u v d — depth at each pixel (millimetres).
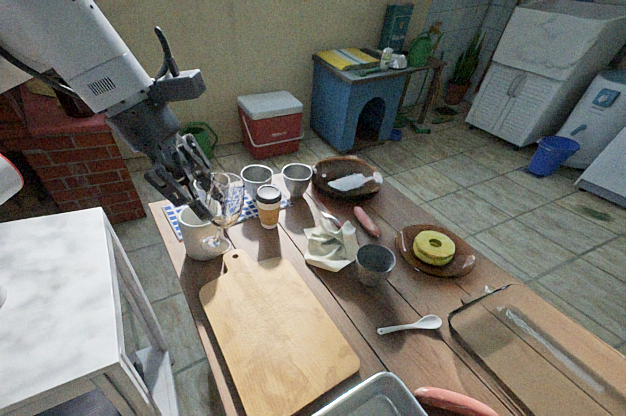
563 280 1850
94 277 673
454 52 3342
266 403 532
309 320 643
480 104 2971
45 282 659
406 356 626
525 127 2733
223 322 627
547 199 2396
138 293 1003
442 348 645
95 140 1590
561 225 2189
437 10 2940
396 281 755
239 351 589
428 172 2571
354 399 529
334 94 2467
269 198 773
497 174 2601
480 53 3370
